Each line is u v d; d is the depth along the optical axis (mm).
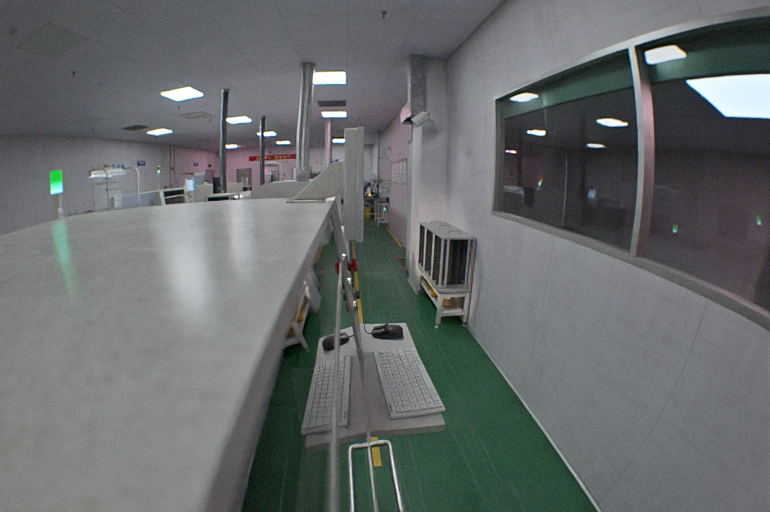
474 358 2634
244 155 14726
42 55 1252
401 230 7424
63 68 1744
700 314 675
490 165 2632
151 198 4537
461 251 3178
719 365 535
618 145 2599
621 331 1136
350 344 789
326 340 798
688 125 1161
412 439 1723
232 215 574
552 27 1373
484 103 2605
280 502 534
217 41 2557
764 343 340
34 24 770
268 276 217
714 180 1440
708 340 615
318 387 836
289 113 7056
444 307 3321
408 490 1328
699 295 689
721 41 362
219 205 817
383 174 10846
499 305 2529
